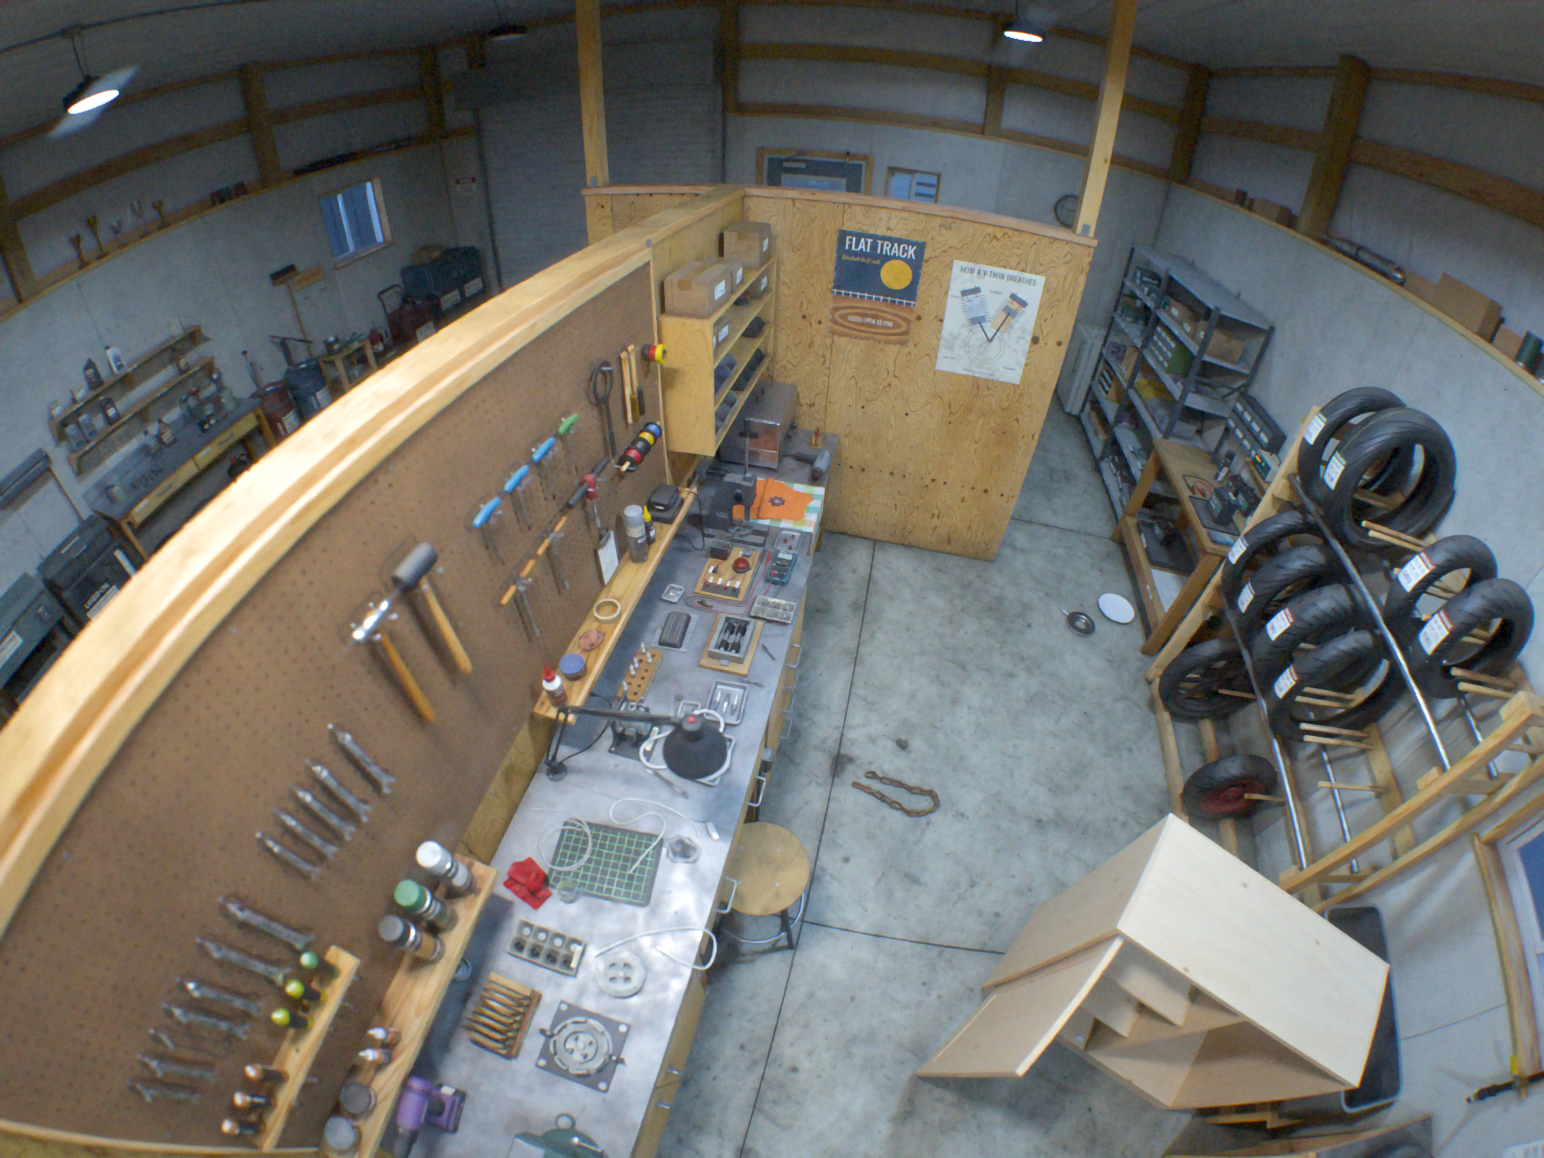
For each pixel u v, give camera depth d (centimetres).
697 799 166.9
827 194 249.2
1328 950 101.3
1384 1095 79.2
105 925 40.5
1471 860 94.1
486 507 119.1
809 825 249.3
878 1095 164.6
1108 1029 158.5
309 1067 67.2
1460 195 113.9
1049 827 243.6
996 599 351.5
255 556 66.4
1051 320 261.7
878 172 477.6
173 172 271.4
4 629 188.6
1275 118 245.9
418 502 100.9
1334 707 174.9
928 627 334.8
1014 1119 151.9
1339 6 103.3
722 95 451.2
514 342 117.8
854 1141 151.8
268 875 70.9
